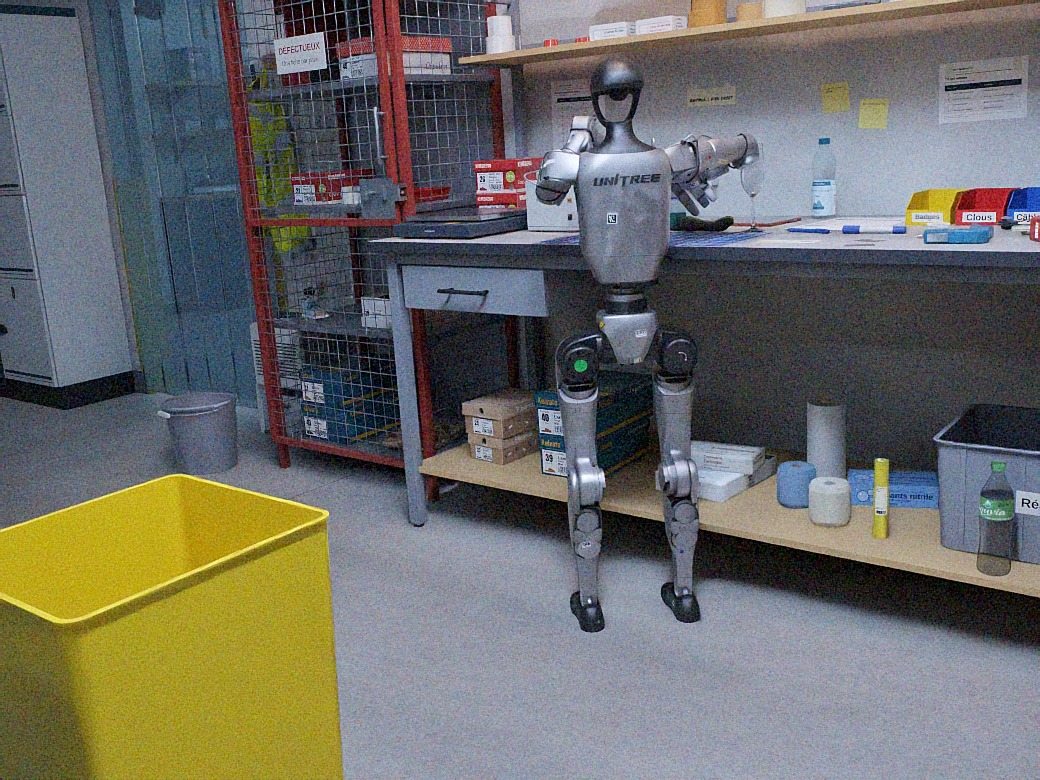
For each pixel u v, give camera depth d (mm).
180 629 1306
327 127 3958
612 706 2165
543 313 2734
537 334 3619
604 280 2303
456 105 3659
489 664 2371
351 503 3505
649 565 2853
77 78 4990
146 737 1287
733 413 3259
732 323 3191
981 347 2753
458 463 3210
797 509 2652
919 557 2320
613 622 2535
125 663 1250
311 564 1469
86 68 5038
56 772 1310
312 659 1494
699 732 2052
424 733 2110
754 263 2341
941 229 2146
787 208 2999
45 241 4945
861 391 2984
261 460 4064
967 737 1980
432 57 3435
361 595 2780
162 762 1311
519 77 3419
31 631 1246
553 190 2312
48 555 1558
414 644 2489
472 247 2786
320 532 1475
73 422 4858
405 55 3343
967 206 2521
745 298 3145
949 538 2343
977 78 2612
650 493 2838
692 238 2530
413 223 3008
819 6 2762
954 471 2294
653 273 2307
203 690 1347
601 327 2346
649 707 2153
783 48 2901
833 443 2772
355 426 3604
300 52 3346
